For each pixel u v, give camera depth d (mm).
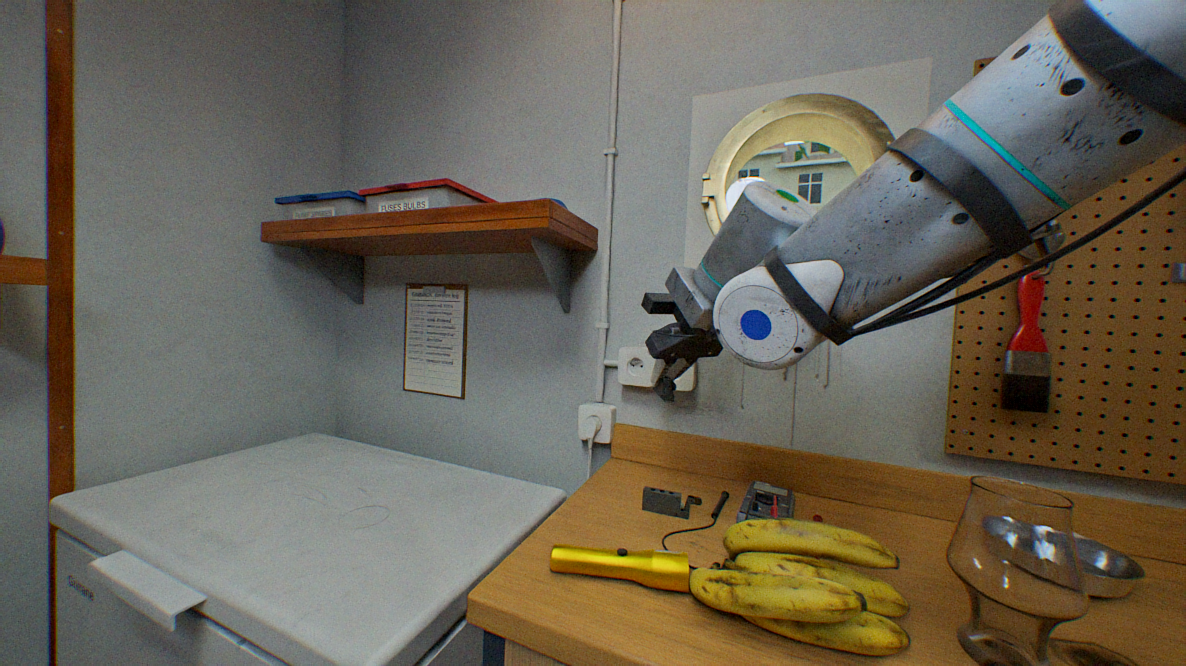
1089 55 195
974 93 239
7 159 685
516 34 982
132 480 796
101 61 776
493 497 794
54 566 752
